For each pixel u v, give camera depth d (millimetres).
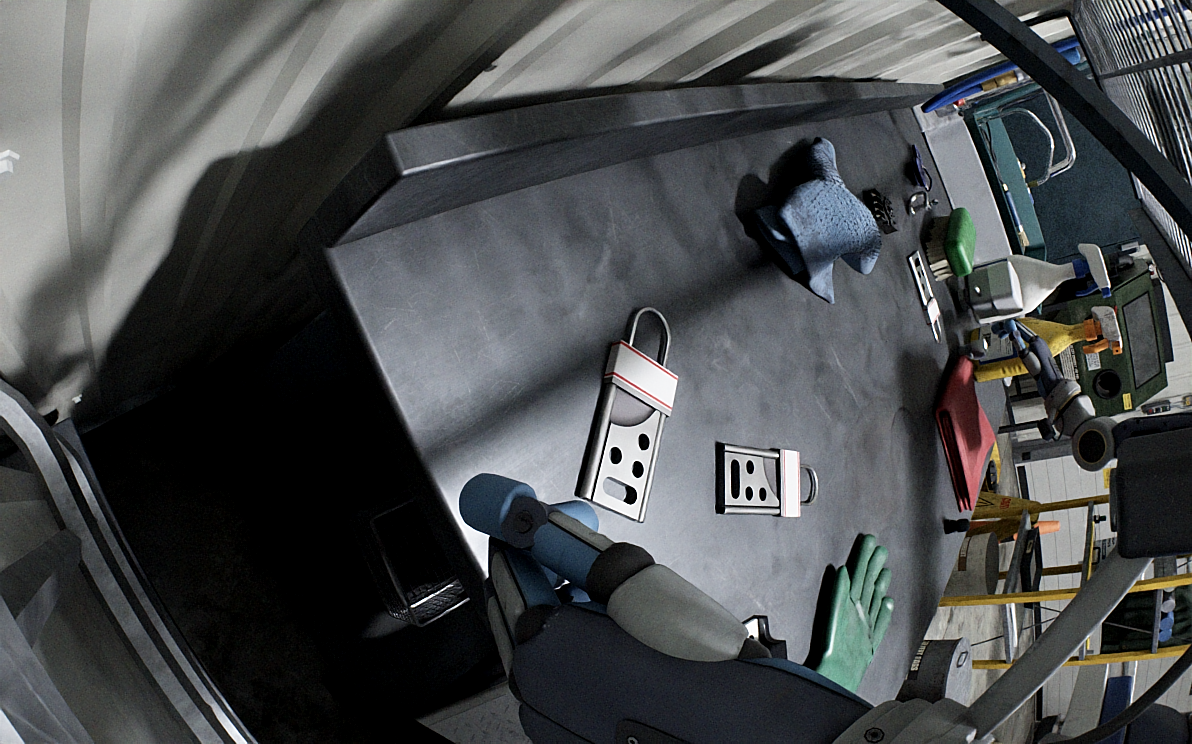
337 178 377
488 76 353
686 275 438
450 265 317
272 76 227
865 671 520
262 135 271
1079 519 4286
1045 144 2129
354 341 286
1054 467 4353
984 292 853
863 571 516
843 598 480
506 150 249
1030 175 2236
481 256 330
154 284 409
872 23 551
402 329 293
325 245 273
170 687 207
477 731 1013
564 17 307
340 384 934
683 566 385
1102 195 2022
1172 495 67
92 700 152
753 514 433
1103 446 632
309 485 872
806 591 472
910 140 930
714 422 429
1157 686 64
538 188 364
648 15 349
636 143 357
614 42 379
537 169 313
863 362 606
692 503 400
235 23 174
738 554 422
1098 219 2075
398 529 950
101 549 204
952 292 900
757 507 435
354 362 294
